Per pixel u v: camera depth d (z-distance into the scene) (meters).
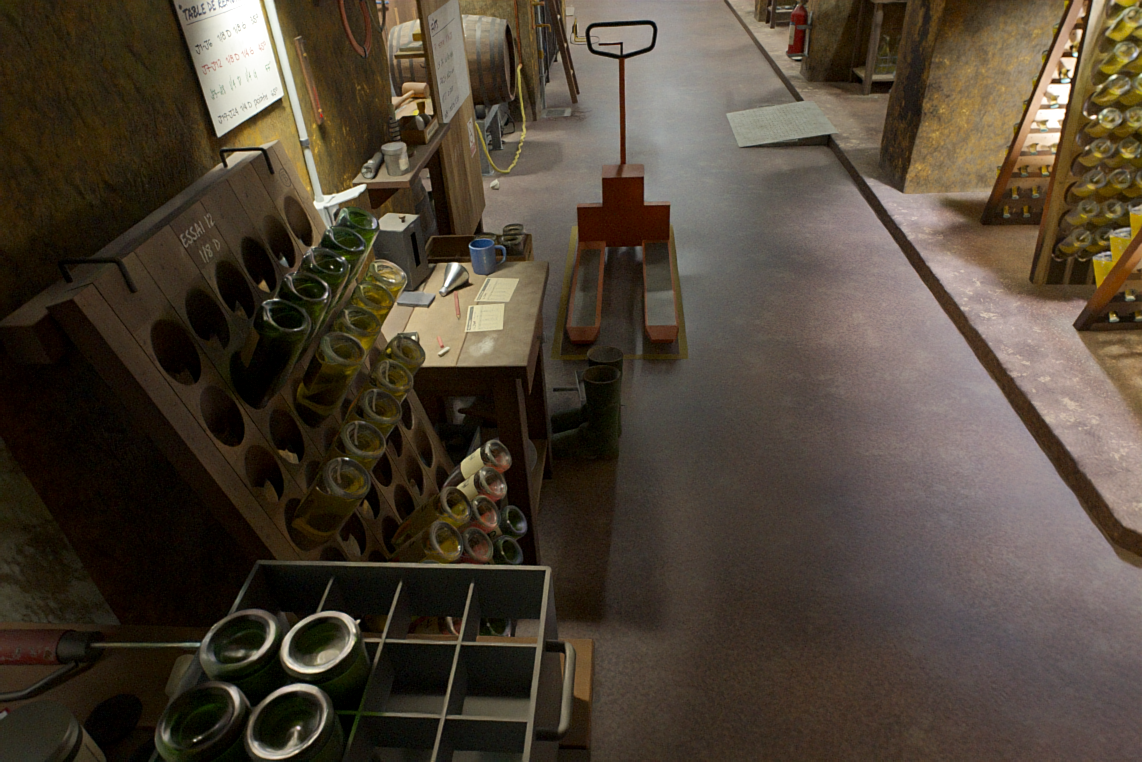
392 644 0.883
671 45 9.455
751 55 8.690
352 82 2.334
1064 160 3.407
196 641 1.148
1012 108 4.353
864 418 2.987
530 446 2.592
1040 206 4.101
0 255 1.033
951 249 4.004
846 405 3.065
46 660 1.151
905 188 4.674
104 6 1.232
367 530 1.571
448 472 2.034
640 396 3.208
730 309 3.780
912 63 4.518
